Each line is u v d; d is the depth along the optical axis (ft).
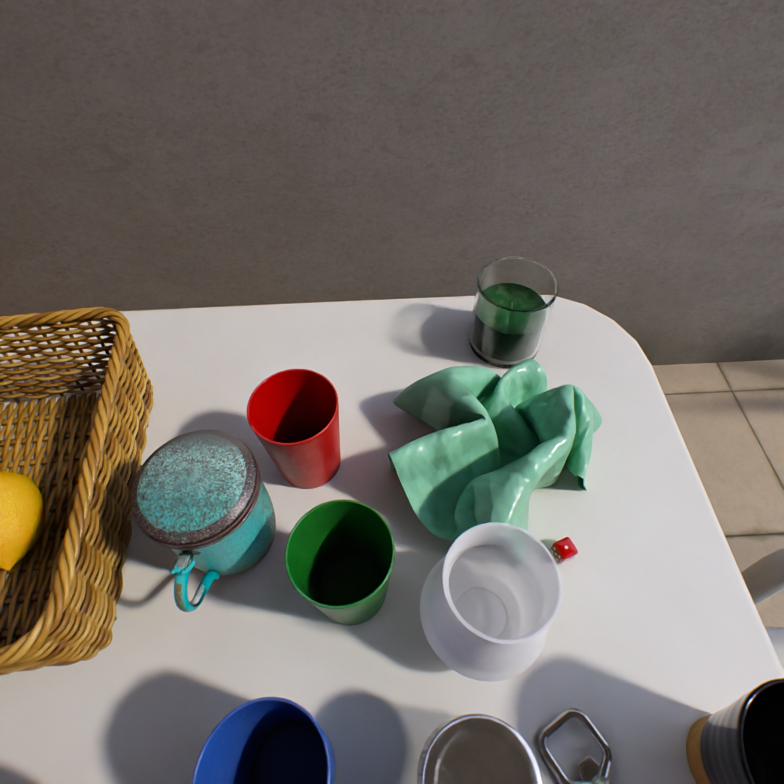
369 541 1.322
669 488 1.543
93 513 1.221
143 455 1.633
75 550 1.107
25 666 1.127
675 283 3.918
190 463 1.149
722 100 2.795
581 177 3.140
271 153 2.924
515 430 1.552
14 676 1.271
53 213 3.173
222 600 1.371
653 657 1.277
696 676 1.251
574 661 1.274
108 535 1.309
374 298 3.906
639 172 3.129
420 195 3.195
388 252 3.551
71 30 2.392
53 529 1.477
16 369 1.643
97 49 2.458
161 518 1.085
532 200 3.260
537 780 0.933
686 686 1.239
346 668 1.272
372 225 3.362
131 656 1.293
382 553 1.291
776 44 2.582
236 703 1.230
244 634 1.321
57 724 1.211
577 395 1.450
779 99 2.807
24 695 1.247
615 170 3.111
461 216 3.336
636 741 1.176
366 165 3.013
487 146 2.950
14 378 1.662
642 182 3.187
